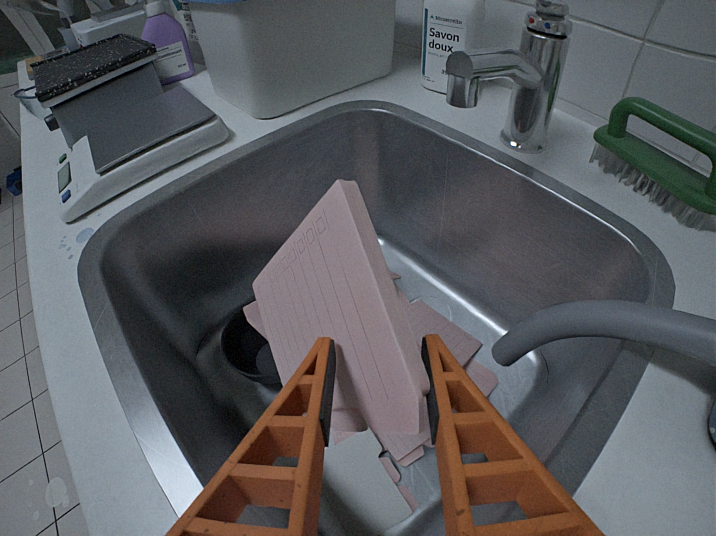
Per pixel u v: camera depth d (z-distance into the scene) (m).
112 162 0.324
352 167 0.483
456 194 0.412
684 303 0.234
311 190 0.461
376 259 0.103
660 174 0.288
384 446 0.362
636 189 0.327
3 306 1.364
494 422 0.084
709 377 0.193
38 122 0.537
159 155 0.350
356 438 0.361
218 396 0.398
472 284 0.465
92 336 0.233
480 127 0.402
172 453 0.180
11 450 0.949
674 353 0.208
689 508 0.148
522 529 0.059
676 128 0.265
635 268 0.270
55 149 0.446
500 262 0.411
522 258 0.383
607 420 0.183
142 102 0.423
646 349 0.210
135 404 0.199
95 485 0.165
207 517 0.067
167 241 0.357
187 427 0.218
